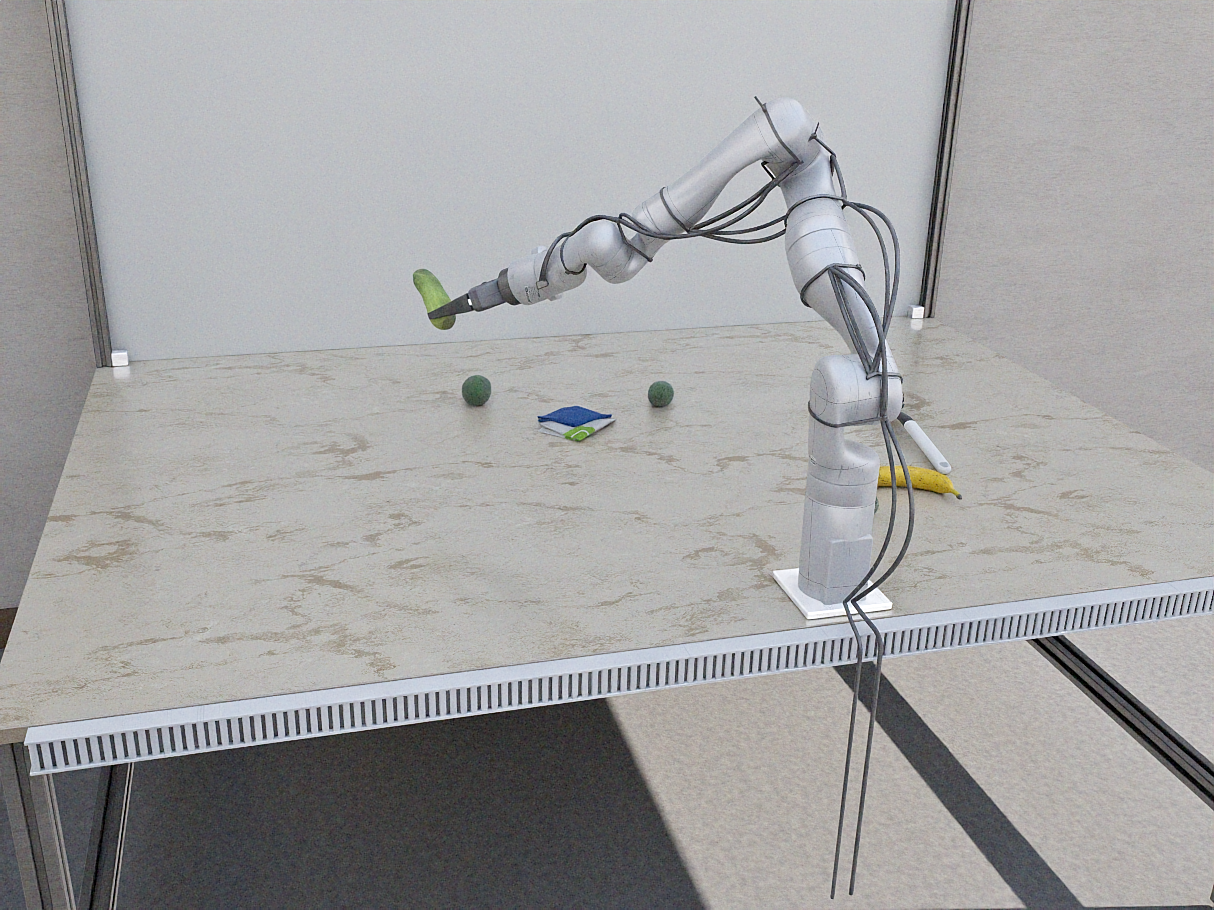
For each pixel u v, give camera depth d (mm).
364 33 2425
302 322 2603
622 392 2436
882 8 2688
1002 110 2932
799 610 1657
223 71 2382
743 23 2618
